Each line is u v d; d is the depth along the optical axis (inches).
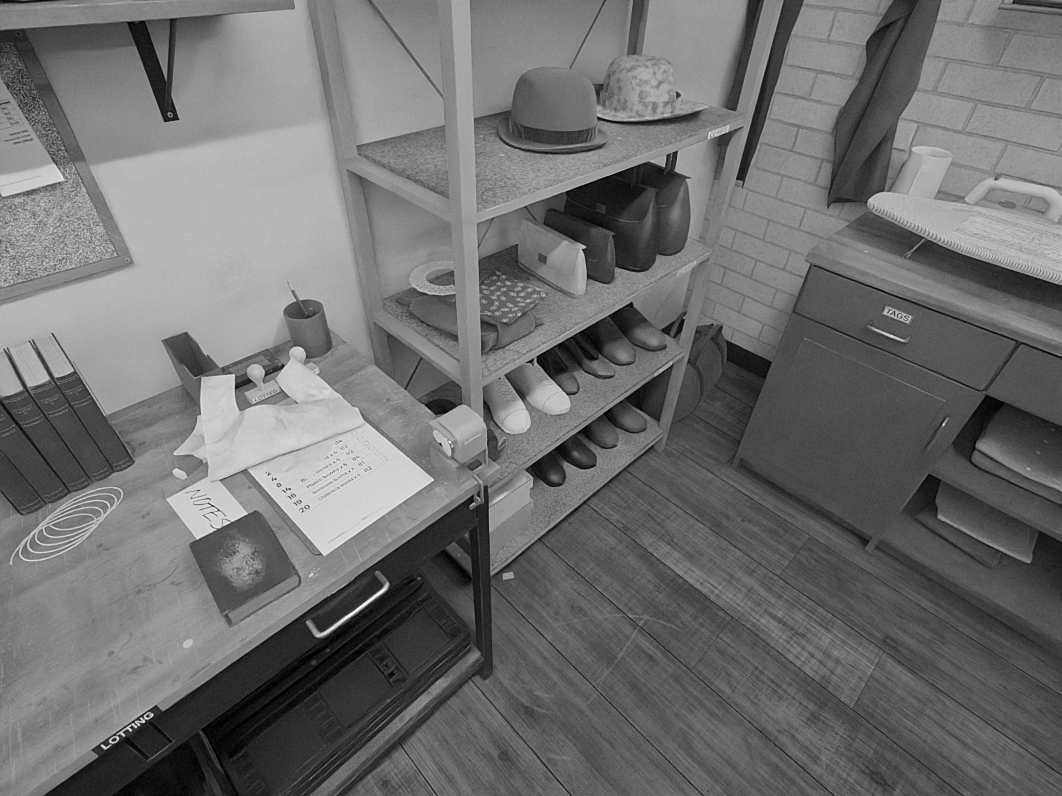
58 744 26.11
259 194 43.53
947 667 63.79
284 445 38.90
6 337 36.85
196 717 31.12
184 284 42.87
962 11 63.07
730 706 59.93
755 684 61.70
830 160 78.85
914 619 67.99
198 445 39.79
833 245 63.14
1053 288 57.14
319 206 47.36
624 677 61.82
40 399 32.80
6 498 34.36
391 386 45.76
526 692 60.34
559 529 76.14
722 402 96.78
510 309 49.27
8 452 32.99
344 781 49.31
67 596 31.50
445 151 45.20
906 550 70.86
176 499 36.63
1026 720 59.88
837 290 62.02
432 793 53.33
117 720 26.91
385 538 34.90
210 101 38.40
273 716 48.98
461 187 35.44
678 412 90.34
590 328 73.84
